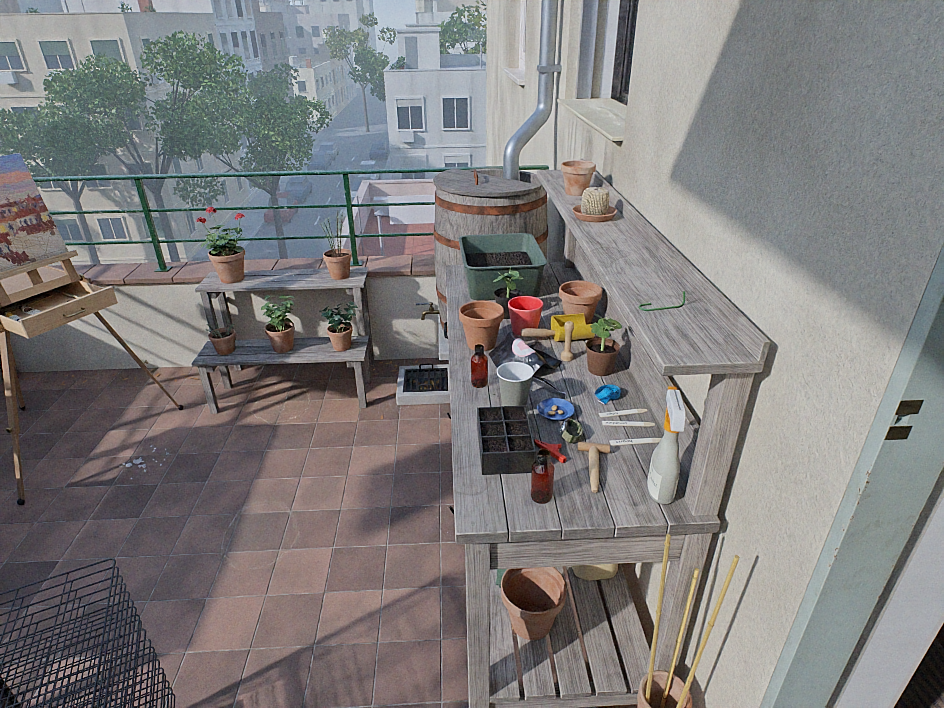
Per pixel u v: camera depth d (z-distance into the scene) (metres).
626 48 2.468
